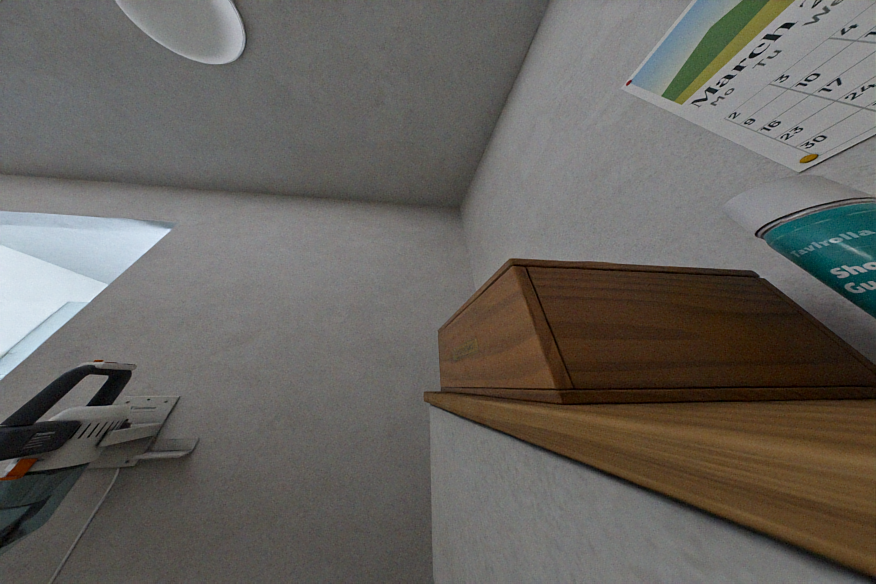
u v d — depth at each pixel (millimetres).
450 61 827
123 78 865
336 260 1095
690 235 304
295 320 874
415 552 533
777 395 130
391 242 1219
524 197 726
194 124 1018
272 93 913
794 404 107
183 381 706
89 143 1093
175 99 929
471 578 161
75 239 1798
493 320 199
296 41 776
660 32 368
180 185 1326
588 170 484
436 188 1362
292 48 792
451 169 1243
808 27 227
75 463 467
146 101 935
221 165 1208
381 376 776
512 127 860
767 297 184
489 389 194
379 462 630
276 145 1110
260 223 1207
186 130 1042
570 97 562
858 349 189
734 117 273
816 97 219
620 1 448
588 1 534
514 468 124
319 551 519
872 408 89
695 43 318
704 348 146
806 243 152
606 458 67
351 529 545
